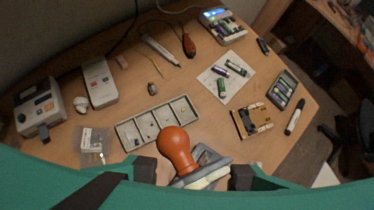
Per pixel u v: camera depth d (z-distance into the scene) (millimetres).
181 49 492
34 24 296
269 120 458
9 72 319
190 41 477
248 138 436
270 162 424
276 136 456
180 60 478
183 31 509
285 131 457
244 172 85
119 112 391
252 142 434
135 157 91
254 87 499
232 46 540
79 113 367
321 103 1609
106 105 380
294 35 1807
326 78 1787
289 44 1588
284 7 1050
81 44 432
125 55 448
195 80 464
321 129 1426
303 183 1239
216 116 439
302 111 510
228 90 473
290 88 508
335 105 1663
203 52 505
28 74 379
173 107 420
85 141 335
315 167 1317
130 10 494
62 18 348
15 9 230
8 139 293
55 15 326
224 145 416
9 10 218
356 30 1012
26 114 280
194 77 467
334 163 1380
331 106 1637
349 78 1504
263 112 463
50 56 404
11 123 309
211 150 382
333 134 1360
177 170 87
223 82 461
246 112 445
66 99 370
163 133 90
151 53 467
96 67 393
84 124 361
